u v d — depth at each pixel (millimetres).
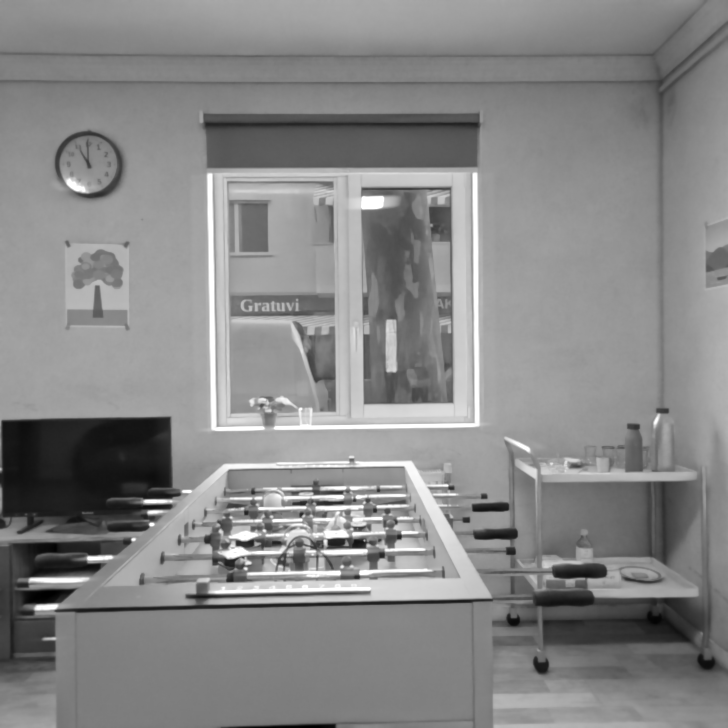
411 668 1065
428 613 1064
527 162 2976
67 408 2934
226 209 3068
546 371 2990
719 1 2442
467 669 1067
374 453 2973
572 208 2984
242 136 2923
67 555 1510
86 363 2934
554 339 2989
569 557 3003
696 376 2709
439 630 1065
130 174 2930
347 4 2451
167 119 2931
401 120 2908
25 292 2923
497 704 2280
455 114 2912
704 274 2639
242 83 2938
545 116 2976
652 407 3005
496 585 2995
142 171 2931
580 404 2996
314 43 2748
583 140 2982
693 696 2329
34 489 2692
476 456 2986
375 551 1527
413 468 2305
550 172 2980
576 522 3002
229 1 2424
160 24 2586
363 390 3100
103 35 2671
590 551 2789
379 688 1064
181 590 1120
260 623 1057
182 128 2933
